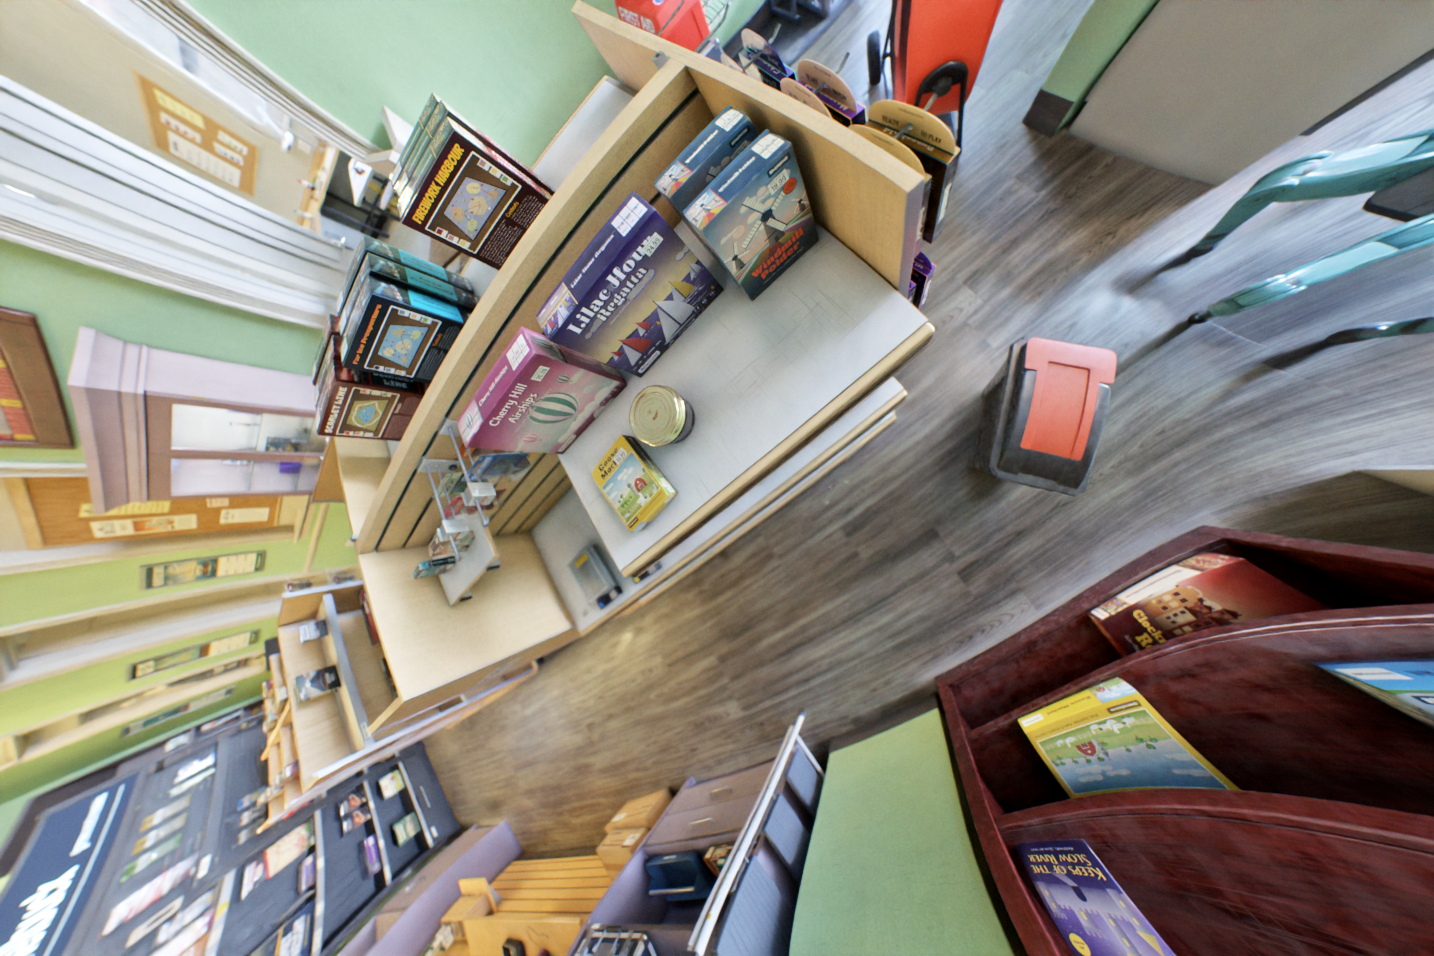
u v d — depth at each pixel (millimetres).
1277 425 880
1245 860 495
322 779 1250
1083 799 576
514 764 2567
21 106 1358
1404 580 707
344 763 1221
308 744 1380
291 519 2774
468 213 541
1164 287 980
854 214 368
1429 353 822
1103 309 1061
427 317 628
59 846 2028
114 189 1311
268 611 3439
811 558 1572
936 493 1348
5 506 1711
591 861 1948
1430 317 776
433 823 2943
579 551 1169
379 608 753
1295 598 768
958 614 1290
